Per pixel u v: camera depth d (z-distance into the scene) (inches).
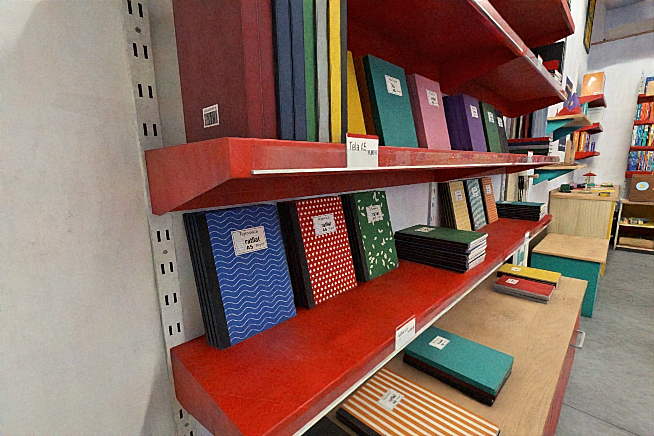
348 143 13.73
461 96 39.79
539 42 58.94
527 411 28.45
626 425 50.13
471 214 47.88
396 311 22.30
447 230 34.80
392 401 28.73
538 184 97.57
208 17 11.61
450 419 26.61
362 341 18.59
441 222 46.11
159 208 15.67
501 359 32.95
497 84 49.20
